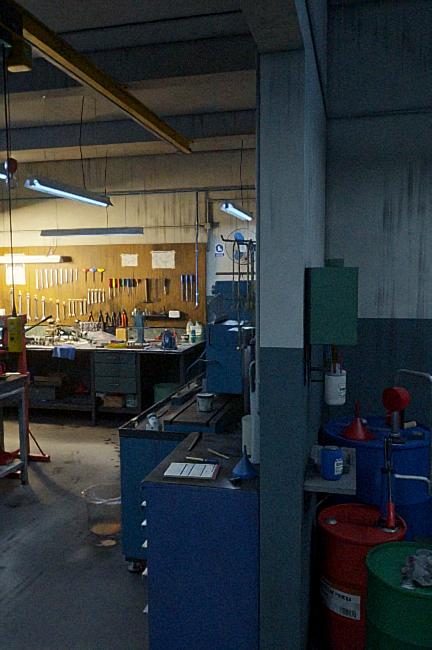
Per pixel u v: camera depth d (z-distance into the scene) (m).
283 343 1.967
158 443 3.091
